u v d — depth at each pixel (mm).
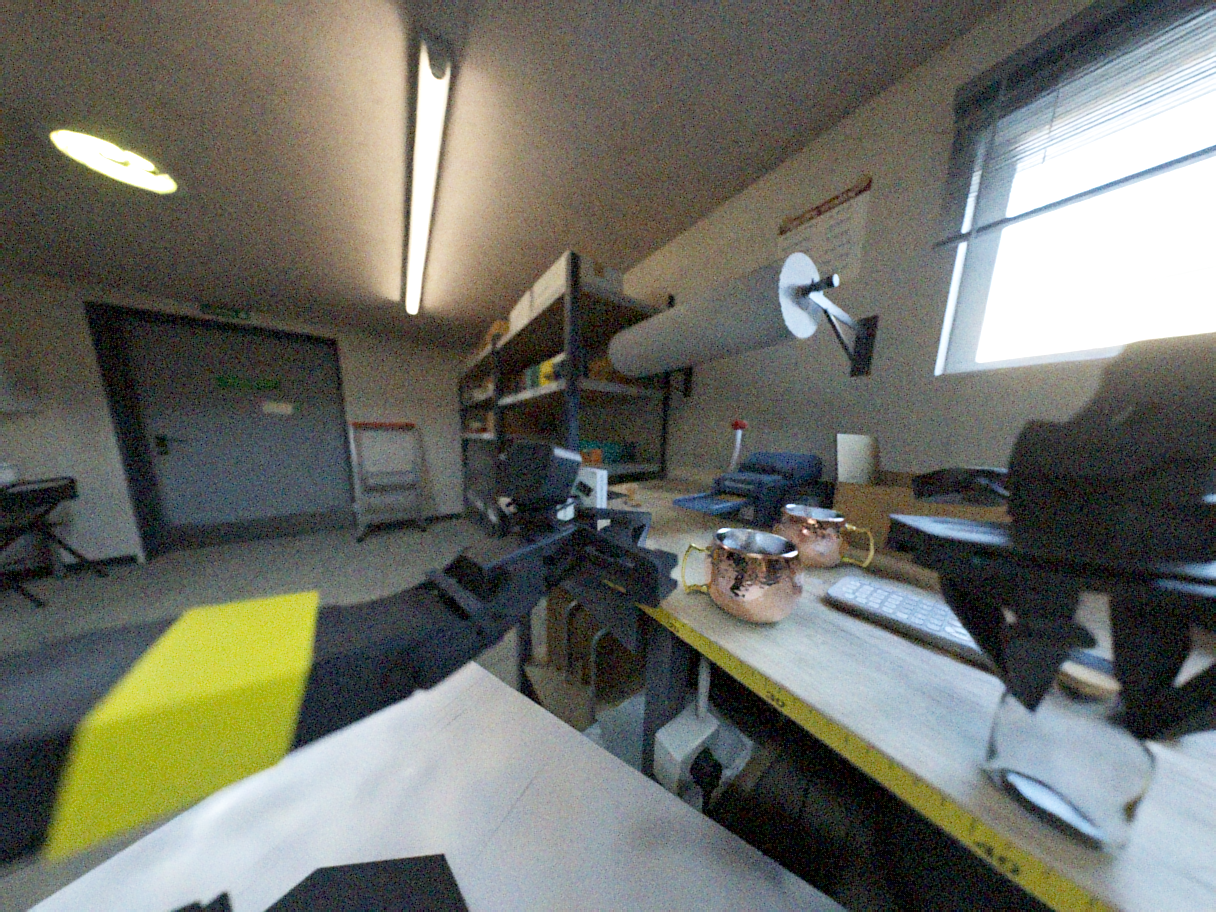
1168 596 114
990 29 545
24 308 1500
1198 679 119
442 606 141
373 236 1177
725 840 222
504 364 2193
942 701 202
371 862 203
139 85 671
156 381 1846
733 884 200
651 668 379
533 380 1364
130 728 71
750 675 233
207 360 1949
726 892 196
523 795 248
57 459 1609
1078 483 132
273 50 606
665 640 354
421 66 607
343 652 100
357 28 572
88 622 1248
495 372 1698
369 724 306
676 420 1227
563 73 638
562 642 848
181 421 1923
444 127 754
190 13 554
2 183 945
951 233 599
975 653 237
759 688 228
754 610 272
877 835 610
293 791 248
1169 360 110
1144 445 112
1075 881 121
